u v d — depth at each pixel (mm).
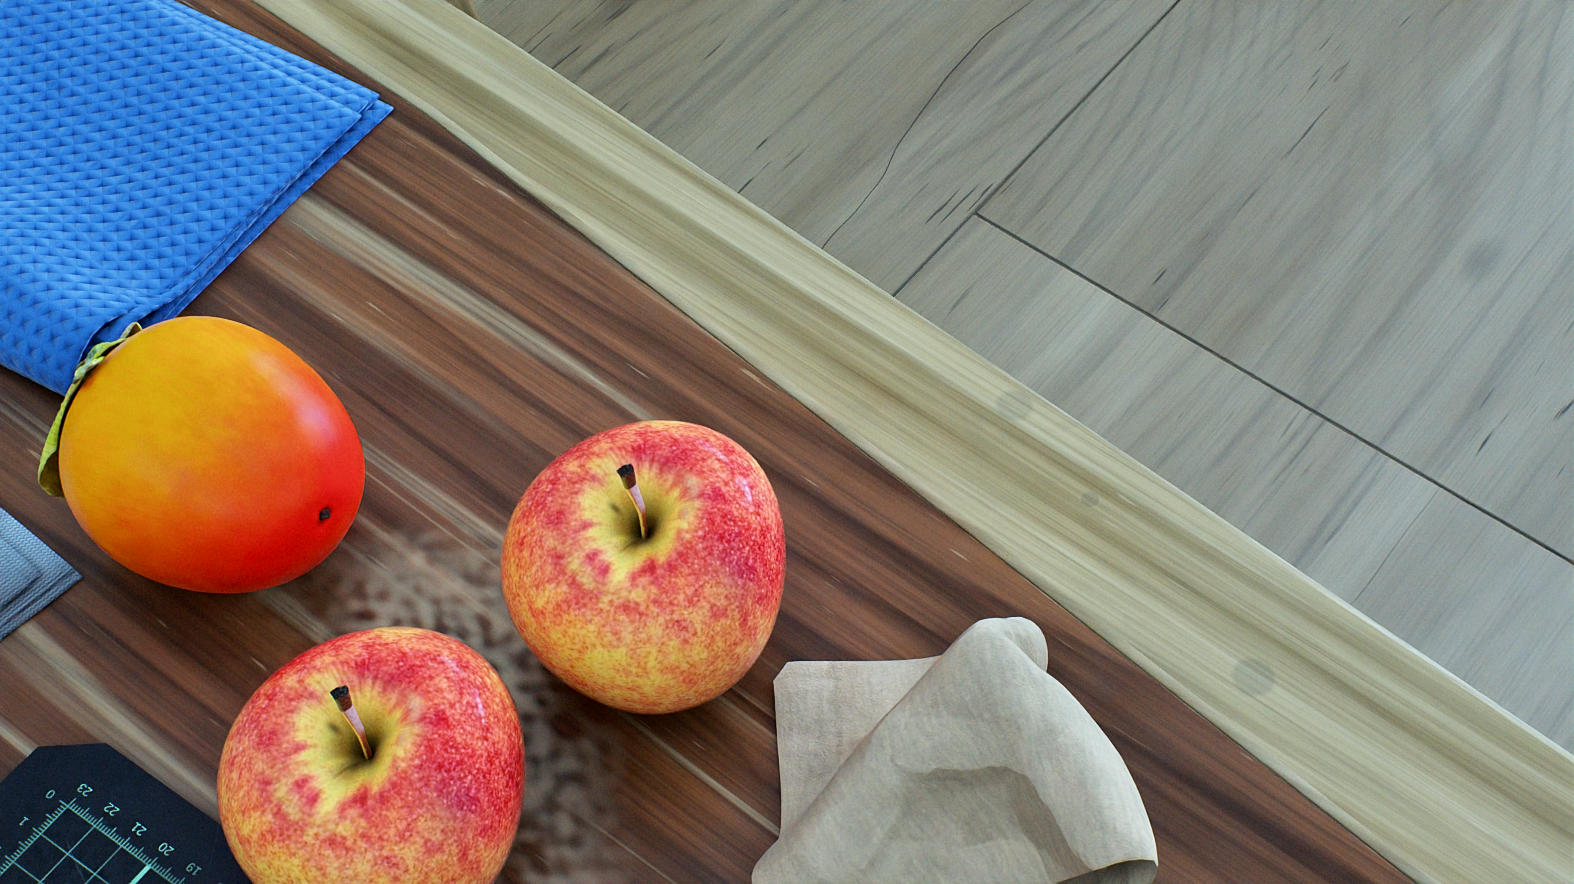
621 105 1821
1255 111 1829
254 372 651
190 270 754
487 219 778
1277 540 1607
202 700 675
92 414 648
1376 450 1651
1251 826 659
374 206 781
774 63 1849
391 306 757
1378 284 1734
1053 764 590
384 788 585
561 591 625
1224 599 701
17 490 715
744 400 739
